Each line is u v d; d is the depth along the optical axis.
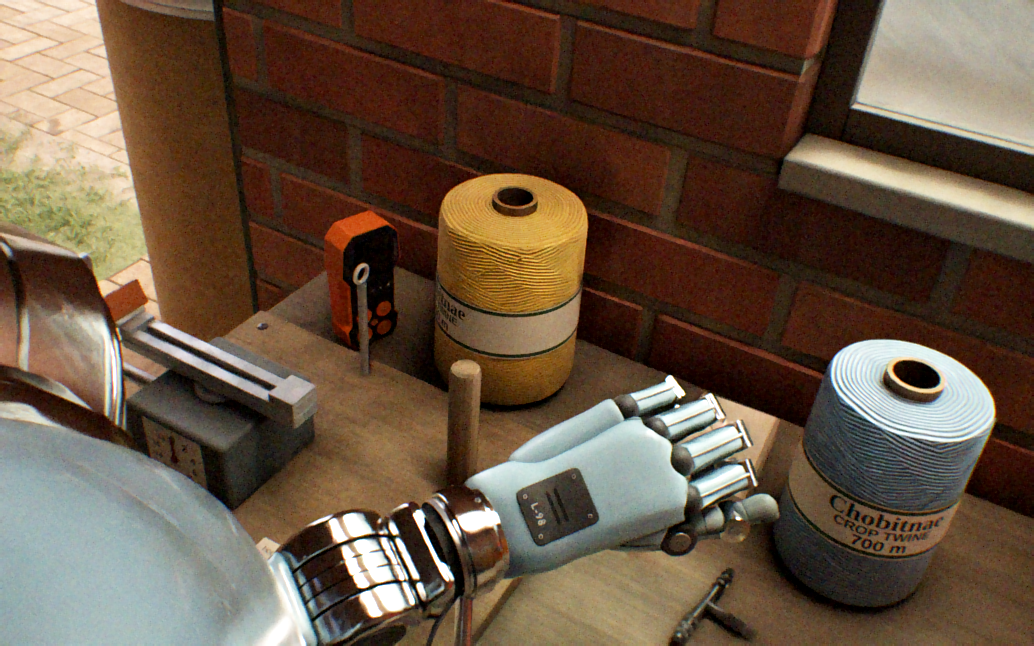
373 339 0.949
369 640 0.518
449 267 0.822
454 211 0.813
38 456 0.112
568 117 0.874
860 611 0.739
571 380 0.928
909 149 0.775
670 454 0.575
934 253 0.767
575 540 0.568
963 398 0.661
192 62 1.656
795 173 0.776
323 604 0.514
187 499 0.144
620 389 0.922
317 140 1.047
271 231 1.164
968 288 0.768
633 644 0.703
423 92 0.938
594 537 0.568
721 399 0.865
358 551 0.528
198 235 1.878
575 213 0.823
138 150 1.846
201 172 1.786
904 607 0.745
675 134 0.829
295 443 0.793
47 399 0.176
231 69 1.058
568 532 0.566
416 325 0.981
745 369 0.911
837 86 0.778
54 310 0.215
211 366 0.742
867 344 0.702
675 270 0.896
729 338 0.907
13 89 3.299
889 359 0.690
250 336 0.923
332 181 1.071
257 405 0.724
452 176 0.976
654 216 0.881
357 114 0.996
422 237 1.039
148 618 0.097
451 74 0.916
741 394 0.929
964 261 0.760
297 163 1.081
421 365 0.933
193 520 0.137
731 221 0.842
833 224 0.796
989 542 0.802
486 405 0.893
